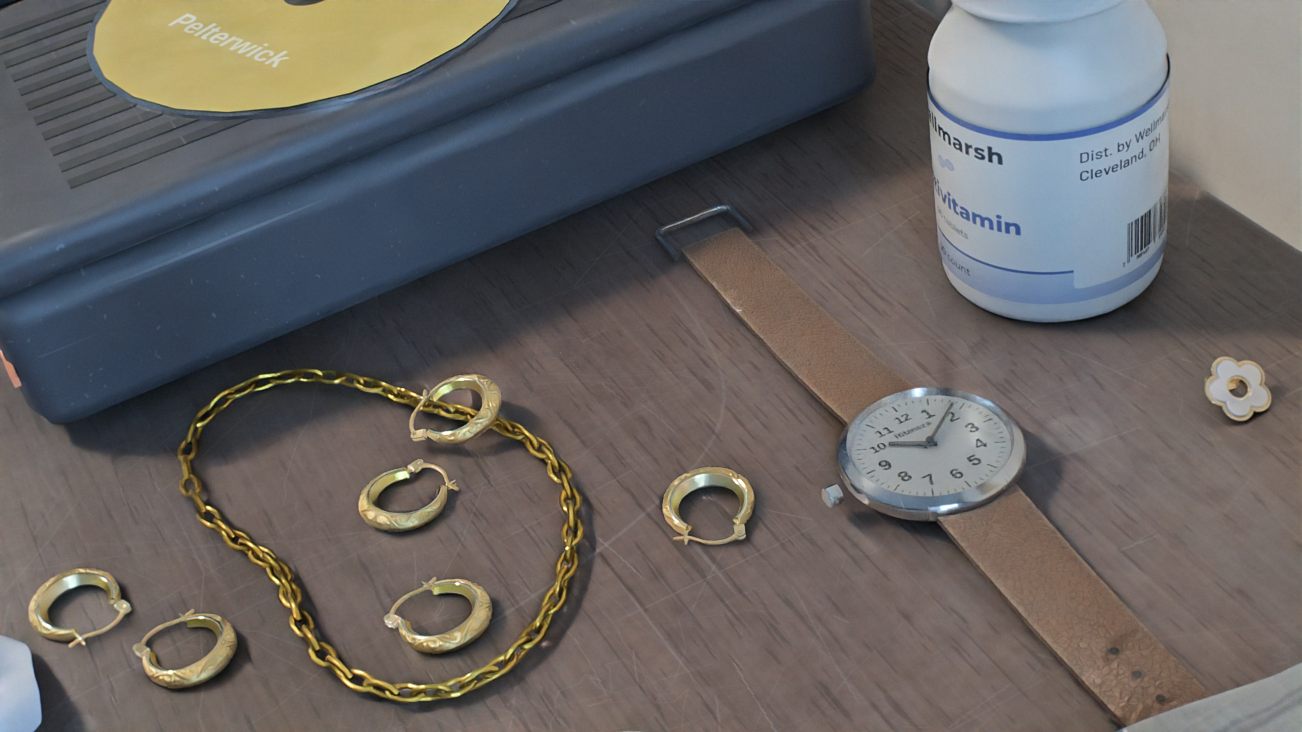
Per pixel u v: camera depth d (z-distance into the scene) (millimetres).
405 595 411
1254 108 504
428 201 479
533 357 471
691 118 502
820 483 421
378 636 406
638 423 446
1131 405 425
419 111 464
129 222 445
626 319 477
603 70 485
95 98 483
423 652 400
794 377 450
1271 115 499
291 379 474
